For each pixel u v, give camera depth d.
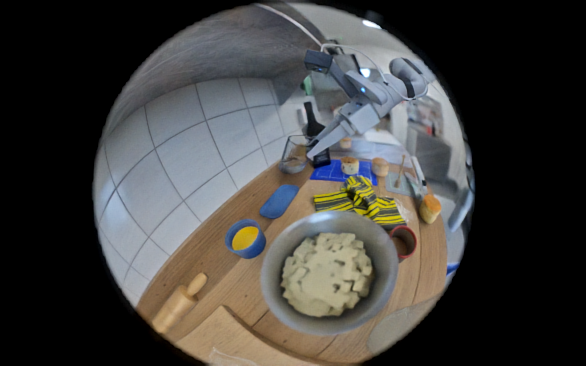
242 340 0.054
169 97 0.111
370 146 0.503
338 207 0.266
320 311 0.085
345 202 0.270
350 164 0.342
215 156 0.268
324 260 0.144
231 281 0.179
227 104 0.250
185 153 0.200
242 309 0.124
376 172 0.316
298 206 0.322
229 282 0.177
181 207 0.210
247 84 0.273
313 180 0.407
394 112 1.044
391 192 0.245
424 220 0.124
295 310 0.095
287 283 0.130
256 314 0.116
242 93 0.273
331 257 0.143
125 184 0.072
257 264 0.208
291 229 0.175
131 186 0.089
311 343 0.052
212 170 0.269
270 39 0.081
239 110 0.287
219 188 0.294
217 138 0.260
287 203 0.336
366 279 0.102
